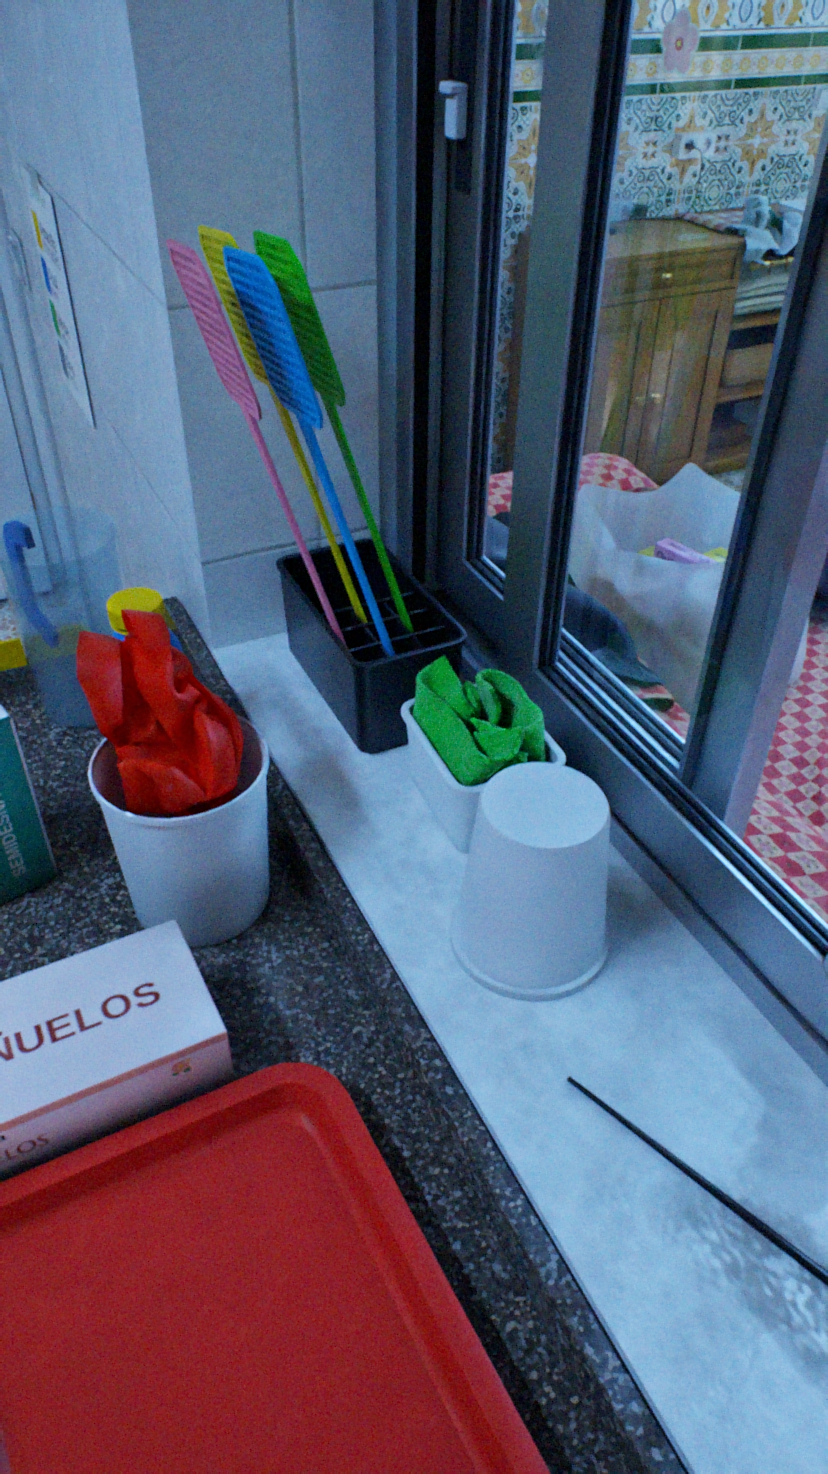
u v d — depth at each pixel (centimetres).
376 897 84.2
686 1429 55.1
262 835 83.9
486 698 89.0
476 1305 64.5
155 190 83.8
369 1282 65.1
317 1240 67.2
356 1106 75.1
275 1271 65.6
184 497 103.5
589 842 69.7
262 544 106.9
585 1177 65.9
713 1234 63.2
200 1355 61.8
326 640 96.9
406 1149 72.6
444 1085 71.5
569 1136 68.1
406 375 101.1
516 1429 56.9
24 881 89.8
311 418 78.1
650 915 83.1
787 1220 63.9
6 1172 68.5
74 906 89.7
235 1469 57.3
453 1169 71.4
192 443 97.4
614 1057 72.8
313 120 86.0
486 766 81.7
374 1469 57.4
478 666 107.1
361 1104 75.2
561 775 74.6
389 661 91.4
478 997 76.6
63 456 190.7
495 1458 56.9
